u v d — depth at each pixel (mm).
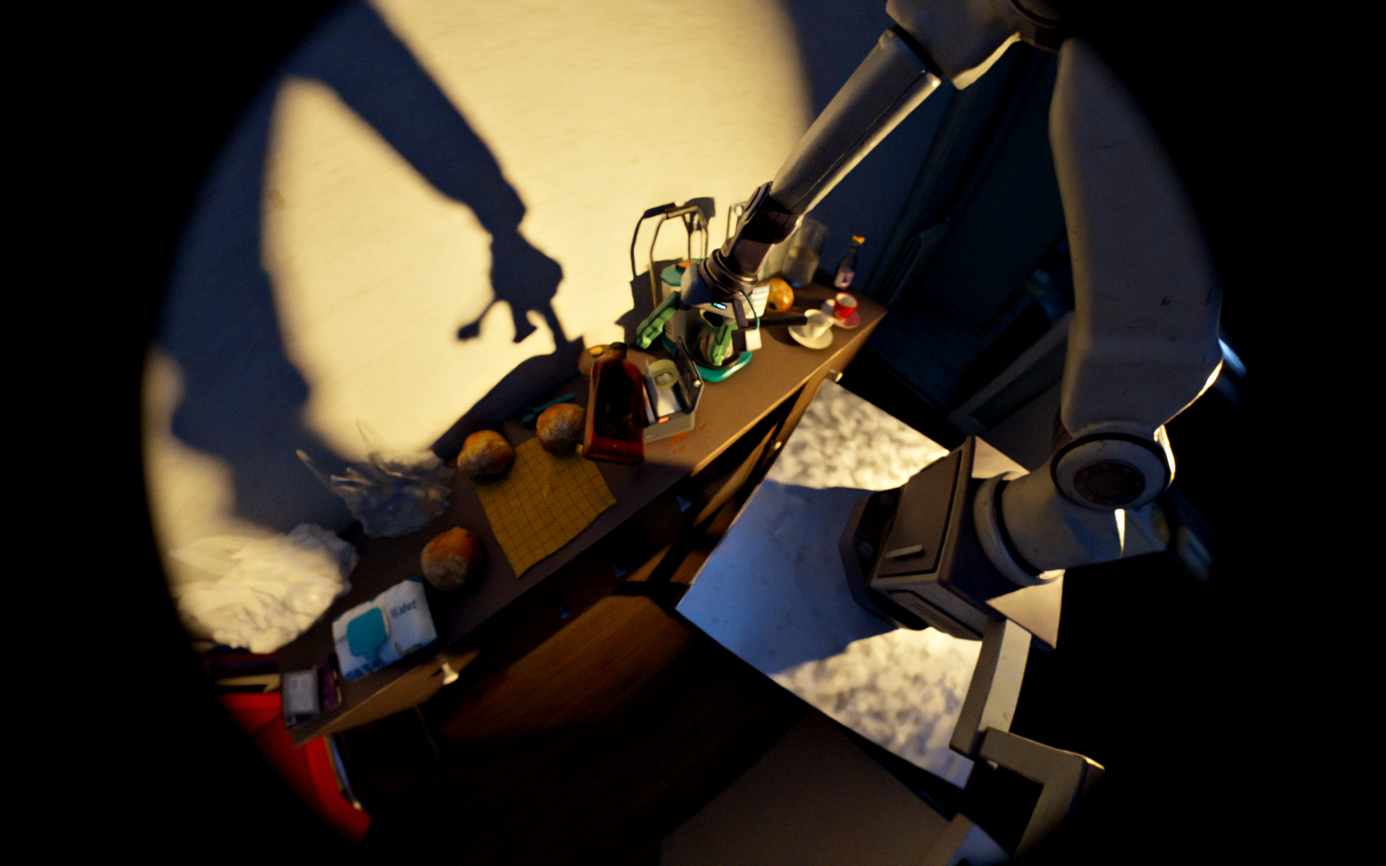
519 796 612
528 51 194
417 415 397
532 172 293
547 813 591
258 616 208
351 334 261
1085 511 143
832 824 361
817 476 492
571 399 557
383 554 380
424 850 432
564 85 239
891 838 266
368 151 170
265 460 239
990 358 1499
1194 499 382
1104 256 84
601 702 821
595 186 356
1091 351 109
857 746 520
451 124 203
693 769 708
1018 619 184
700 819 577
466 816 539
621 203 400
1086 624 662
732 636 362
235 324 156
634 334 631
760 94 380
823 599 386
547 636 804
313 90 107
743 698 840
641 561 863
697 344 582
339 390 283
